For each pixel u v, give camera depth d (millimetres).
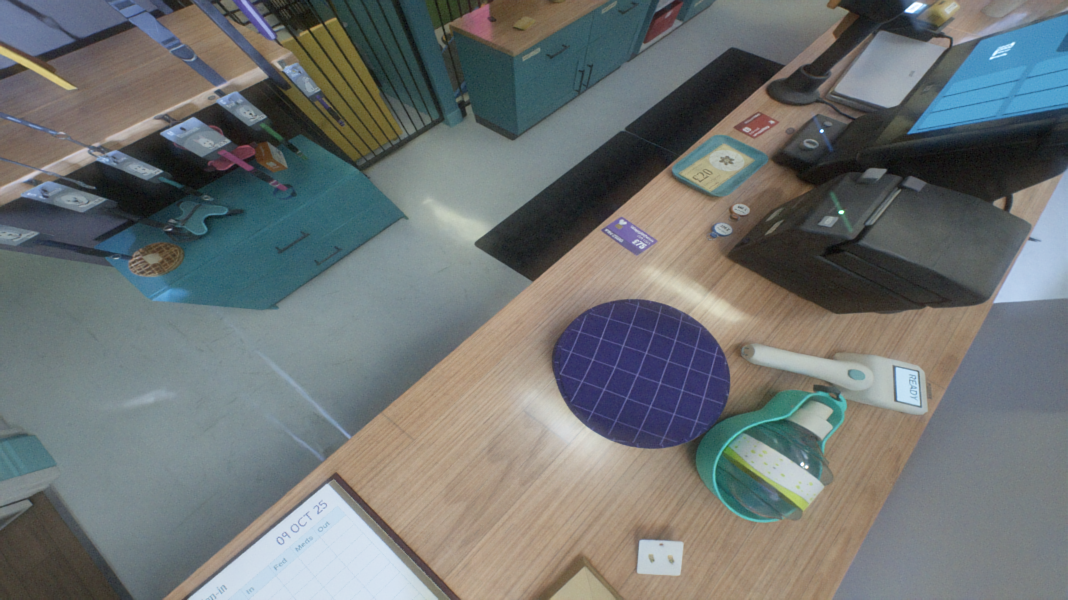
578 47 1398
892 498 408
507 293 1358
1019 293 1342
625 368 276
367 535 292
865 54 546
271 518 308
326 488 307
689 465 323
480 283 1377
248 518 1051
